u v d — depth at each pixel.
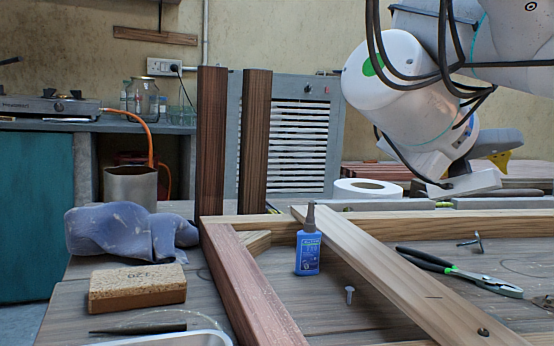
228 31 2.634
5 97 2.046
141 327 0.512
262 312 0.478
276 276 0.676
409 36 0.515
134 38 2.492
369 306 0.605
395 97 0.505
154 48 2.540
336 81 2.218
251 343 0.450
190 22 2.567
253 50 2.695
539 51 0.440
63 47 2.420
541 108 3.356
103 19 2.446
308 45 2.784
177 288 0.578
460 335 0.435
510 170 2.857
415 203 0.969
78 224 0.681
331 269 0.715
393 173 2.407
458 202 0.999
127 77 2.530
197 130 0.865
